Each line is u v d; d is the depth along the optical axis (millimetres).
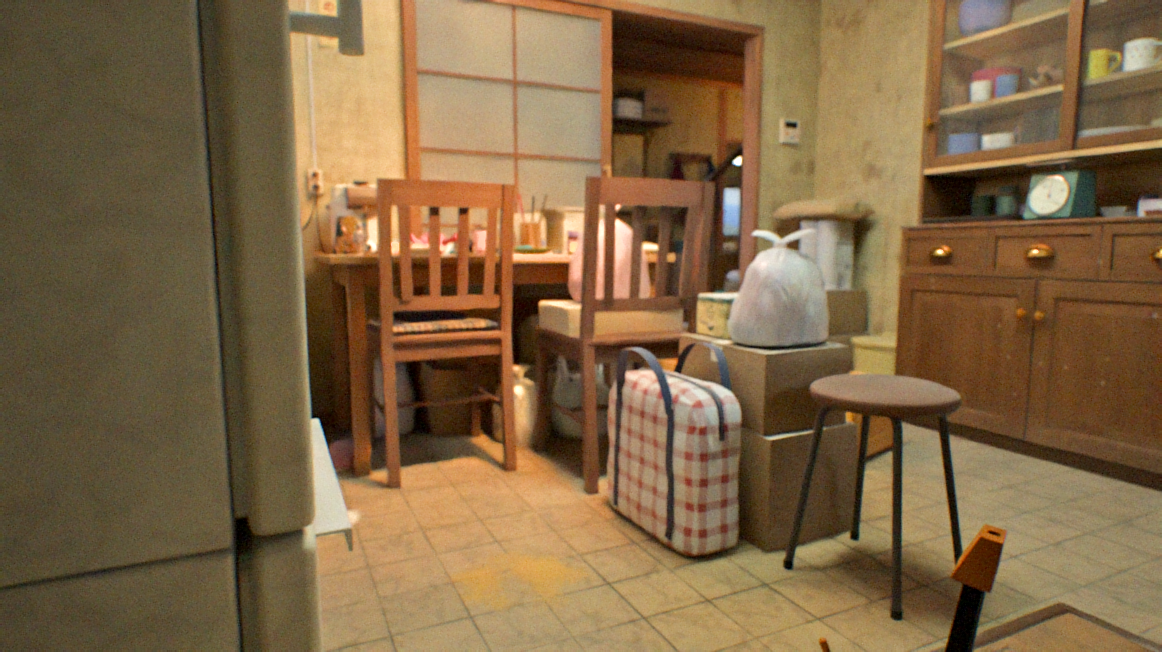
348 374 2759
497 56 2905
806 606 1352
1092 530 1717
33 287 475
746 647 1212
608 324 2108
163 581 531
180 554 534
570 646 1216
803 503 1487
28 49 461
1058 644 1218
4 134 460
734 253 4819
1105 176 2412
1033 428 2281
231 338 544
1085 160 2190
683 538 1551
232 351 545
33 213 471
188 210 511
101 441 503
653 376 1708
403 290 1993
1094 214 2256
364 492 1990
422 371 2692
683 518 1554
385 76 2698
